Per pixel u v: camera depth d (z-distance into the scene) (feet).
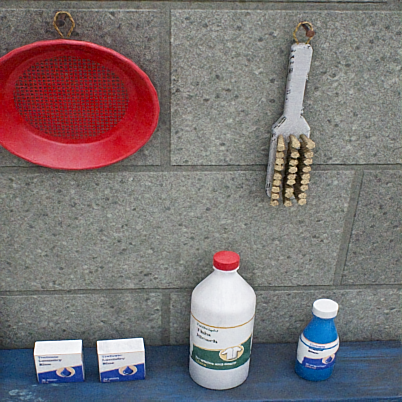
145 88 2.658
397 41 2.701
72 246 3.236
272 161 2.949
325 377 3.456
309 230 3.255
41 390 3.370
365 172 3.071
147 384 3.420
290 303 3.541
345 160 3.026
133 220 3.163
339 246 3.326
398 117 2.909
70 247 3.239
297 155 2.809
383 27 2.663
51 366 3.333
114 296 3.444
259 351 3.639
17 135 2.806
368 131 2.943
